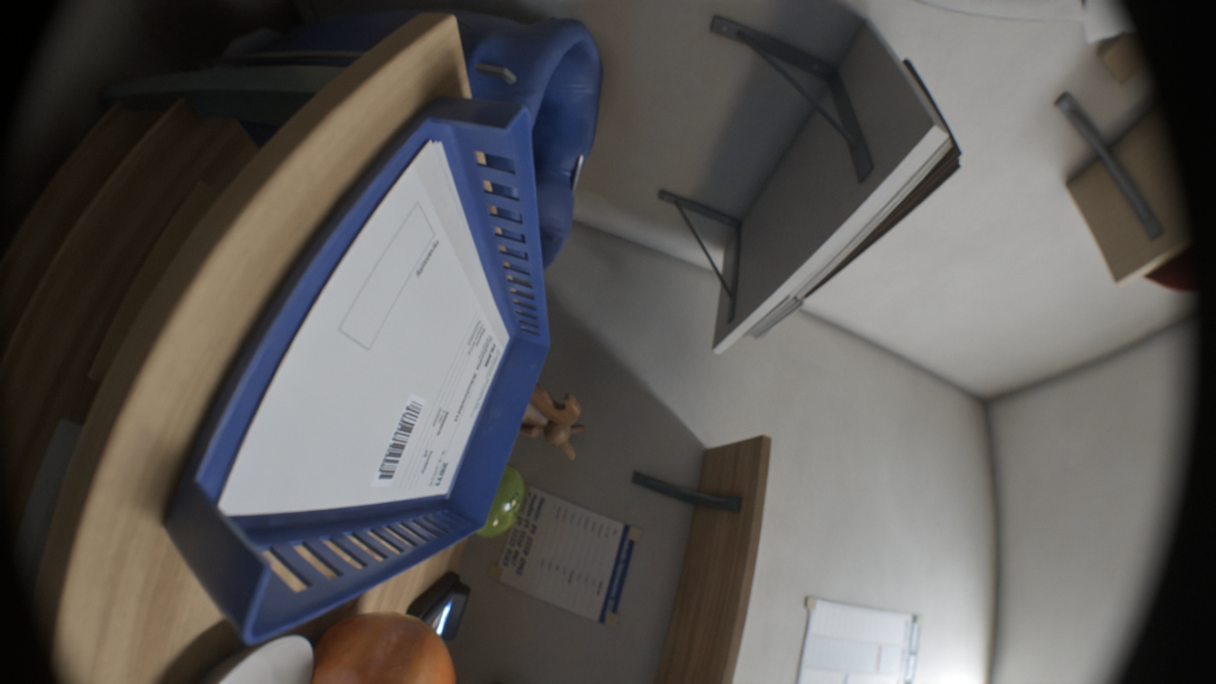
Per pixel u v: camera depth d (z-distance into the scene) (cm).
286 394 12.0
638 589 58.3
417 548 21.0
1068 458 46.5
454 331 27.6
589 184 80.0
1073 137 22.8
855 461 70.8
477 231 26.9
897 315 72.9
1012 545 56.3
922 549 61.8
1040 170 29.9
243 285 9.4
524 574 57.8
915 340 76.6
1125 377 33.3
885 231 32.9
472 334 31.6
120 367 6.0
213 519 7.3
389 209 15.6
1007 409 71.0
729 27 40.8
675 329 81.7
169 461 7.3
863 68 31.5
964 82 29.8
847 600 57.6
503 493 42.2
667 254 91.2
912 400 78.8
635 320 81.9
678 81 51.6
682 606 53.4
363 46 34.9
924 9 26.4
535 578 57.6
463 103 16.0
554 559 59.3
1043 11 13.7
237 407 9.8
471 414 37.9
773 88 46.1
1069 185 27.0
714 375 77.5
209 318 8.3
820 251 36.9
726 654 35.9
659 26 44.9
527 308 38.4
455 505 37.6
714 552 50.1
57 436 12.1
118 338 18.1
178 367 7.4
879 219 32.1
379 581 14.4
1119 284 18.8
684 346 80.0
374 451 20.0
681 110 55.9
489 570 57.4
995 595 54.9
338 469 16.6
